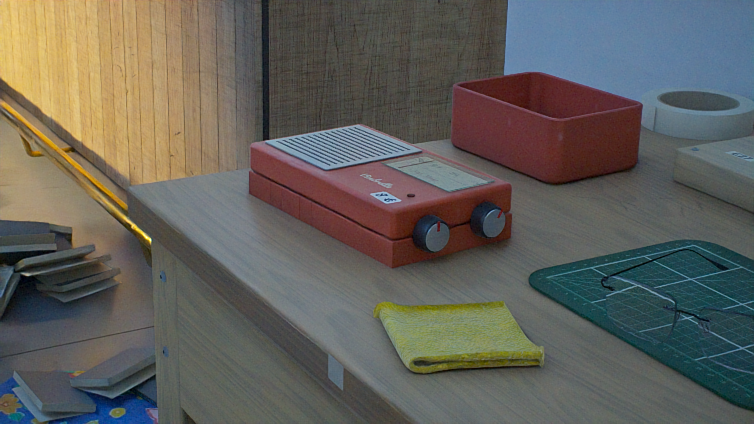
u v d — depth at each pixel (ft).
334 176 3.283
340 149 3.479
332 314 2.848
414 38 9.082
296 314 2.844
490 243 3.279
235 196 3.575
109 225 11.433
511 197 3.279
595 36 5.262
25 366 8.831
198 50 9.322
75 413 8.106
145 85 10.377
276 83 8.641
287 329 2.847
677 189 3.719
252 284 2.998
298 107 8.780
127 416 8.121
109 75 11.108
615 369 2.625
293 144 3.513
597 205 3.572
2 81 14.283
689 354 2.677
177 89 9.789
